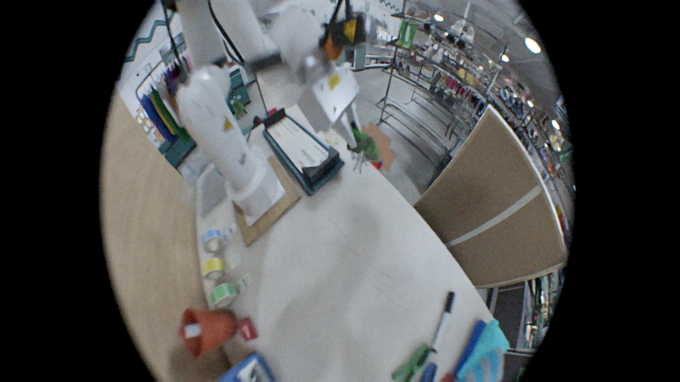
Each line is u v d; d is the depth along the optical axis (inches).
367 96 98.02
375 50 153.65
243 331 5.89
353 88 7.82
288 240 10.33
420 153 65.26
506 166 7.50
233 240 9.86
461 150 14.55
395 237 10.51
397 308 7.66
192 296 5.09
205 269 6.16
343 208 11.86
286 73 5.71
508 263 7.43
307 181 12.59
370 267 9.39
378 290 8.49
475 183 13.62
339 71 6.73
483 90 20.23
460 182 16.64
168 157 50.24
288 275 8.96
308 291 8.47
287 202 11.63
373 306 7.91
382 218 11.39
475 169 13.07
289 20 3.70
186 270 5.81
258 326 6.61
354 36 3.53
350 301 8.17
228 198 12.06
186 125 3.34
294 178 13.42
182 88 2.30
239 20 2.25
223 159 6.15
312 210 11.73
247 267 8.86
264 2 2.42
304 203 12.05
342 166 14.24
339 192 12.66
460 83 53.59
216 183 13.10
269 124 17.02
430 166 60.70
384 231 10.81
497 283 9.19
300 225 11.02
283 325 6.99
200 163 62.85
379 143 49.62
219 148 5.55
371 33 3.71
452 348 4.69
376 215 11.54
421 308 7.36
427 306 7.34
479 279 13.90
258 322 6.78
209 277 6.68
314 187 12.20
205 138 4.54
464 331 5.12
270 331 6.59
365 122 76.64
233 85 76.84
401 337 6.43
